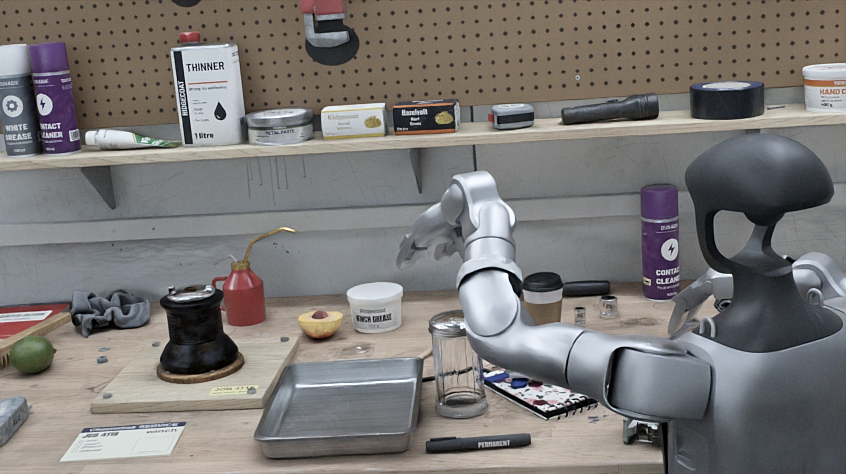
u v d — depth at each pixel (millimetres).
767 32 1903
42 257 2158
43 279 2169
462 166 2035
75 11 2005
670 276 1907
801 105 1917
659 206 1876
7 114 1968
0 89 1959
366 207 2053
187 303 1653
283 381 1591
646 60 1934
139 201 2110
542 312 1725
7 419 1538
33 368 1772
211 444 1473
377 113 1905
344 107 1943
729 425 1052
